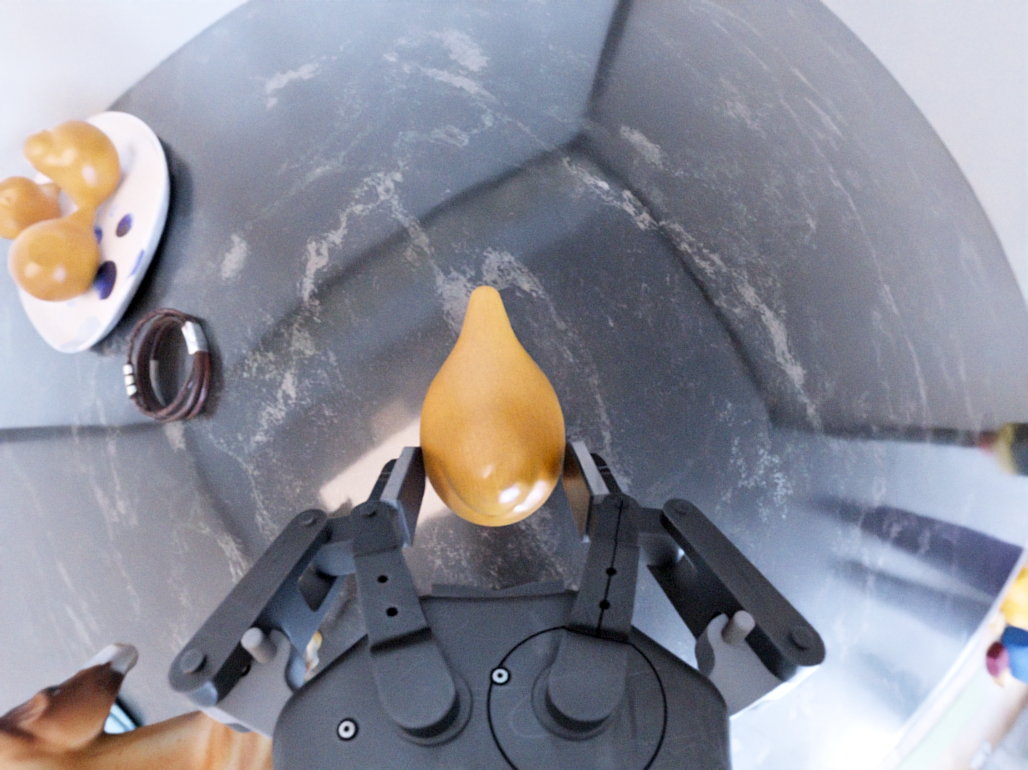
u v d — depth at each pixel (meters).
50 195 0.157
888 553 0.170
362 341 0.177
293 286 0.179
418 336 0.177
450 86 0.189
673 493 0.173
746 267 0.182
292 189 0.183
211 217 0.182
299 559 0.066
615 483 0.106
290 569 0.063
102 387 0.174
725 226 0.184
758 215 0.185
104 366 0.175
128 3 0.135
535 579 0.170
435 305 0.178
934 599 0.166
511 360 0.131
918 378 0.180
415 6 0.197
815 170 0.190
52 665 0.153
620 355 0.178
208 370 0.173
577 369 0.177
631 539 0.075
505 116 0.187
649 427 0.176
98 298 0.170
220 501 0.170
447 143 0.185
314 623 0.067
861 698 0.160
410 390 0.176
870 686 0.161
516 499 0.107
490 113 0.187
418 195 0.182
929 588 0.167
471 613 0.058
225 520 0.170
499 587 0.170
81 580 0.162
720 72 0.195
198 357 0.164
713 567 0.062
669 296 0.180
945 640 0.162
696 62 0.195
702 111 0.190
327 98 0.188
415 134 0.185
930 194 0.194
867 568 0.169
